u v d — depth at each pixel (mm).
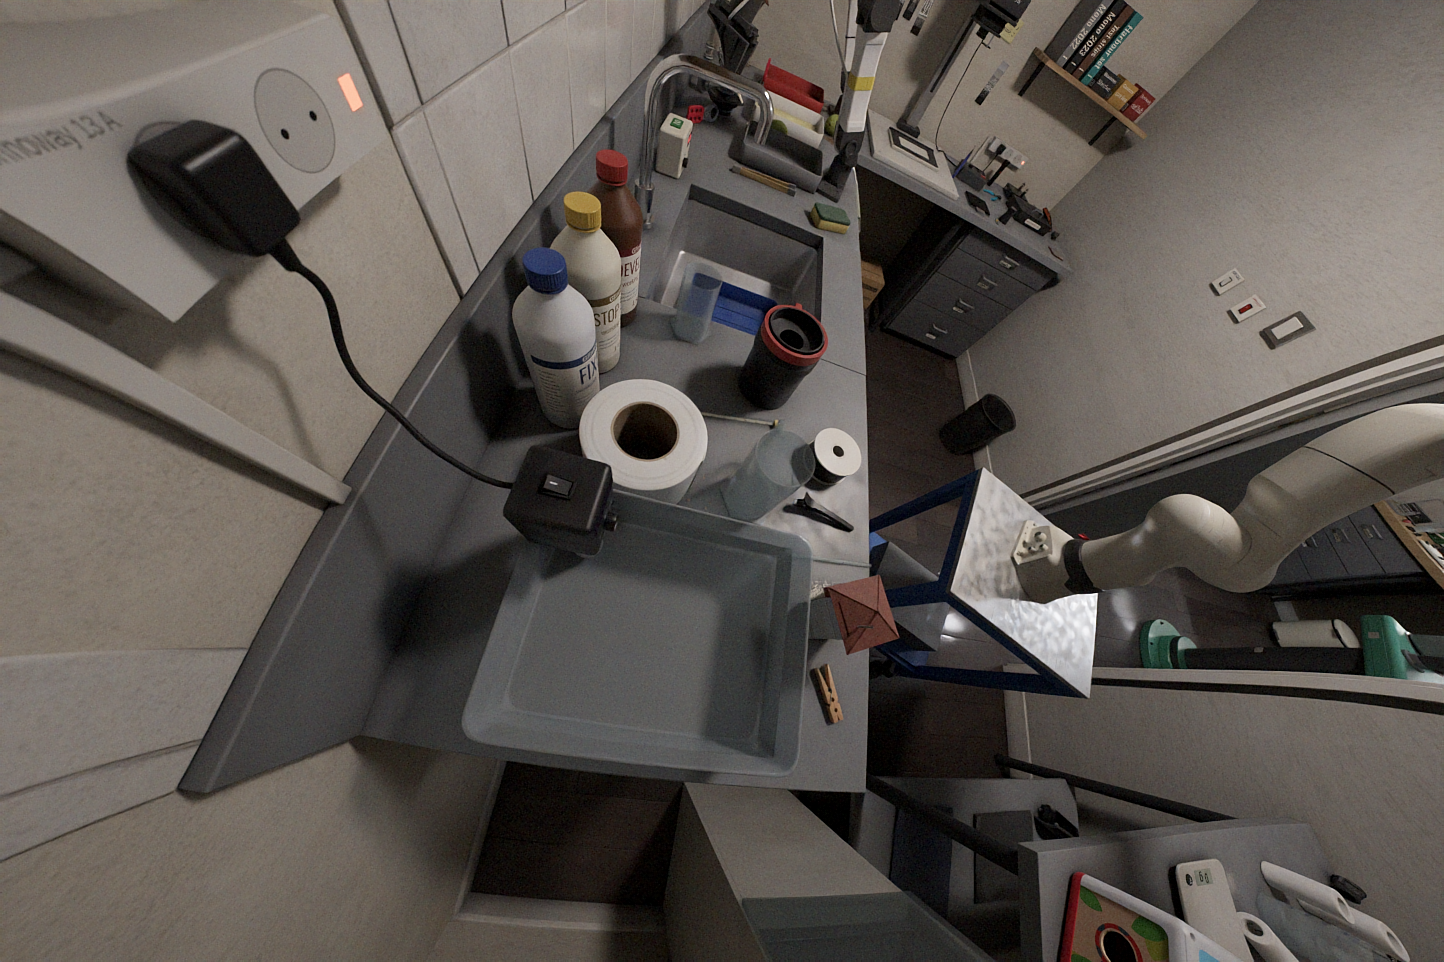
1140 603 2079
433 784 568
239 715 202
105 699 145
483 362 404
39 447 117
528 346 363
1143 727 1063
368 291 252
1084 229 1660
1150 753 1024
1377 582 1997
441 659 372
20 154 88
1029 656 773
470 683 371
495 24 273
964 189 1617
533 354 371
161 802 177
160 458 153
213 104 117
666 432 475
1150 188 1369
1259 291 994
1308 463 439
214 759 191
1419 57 818
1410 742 635
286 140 144
